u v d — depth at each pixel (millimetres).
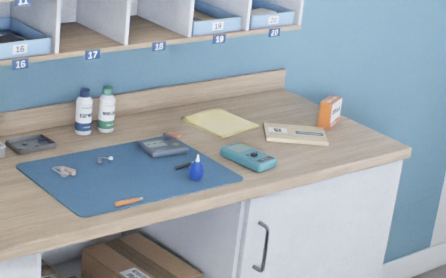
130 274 2317
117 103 2505
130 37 2247
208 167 2259
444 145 3549
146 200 2060
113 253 2406
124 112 2530
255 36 2748
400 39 3165
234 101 2720
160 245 2529
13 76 2295
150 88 2575
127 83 2520
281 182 2236
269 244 2323
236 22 2384
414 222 3604
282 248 2360
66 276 2508
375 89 3173
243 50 2738
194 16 2434
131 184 2128
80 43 2165
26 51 2036
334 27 2942
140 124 2483
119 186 2112
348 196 2452
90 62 2423
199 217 2372
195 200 2090
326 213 2420
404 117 3329
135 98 2537
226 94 2737
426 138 3458
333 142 2496
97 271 2377
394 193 2577
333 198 2416
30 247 1845
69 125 2428
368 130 2607
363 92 3139
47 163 2189
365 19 3019
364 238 2563
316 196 2370
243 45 2731
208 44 2648
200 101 2685
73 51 2103
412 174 3482
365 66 3099
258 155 2296
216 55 2680
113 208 2008
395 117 3296
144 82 2555
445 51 3348
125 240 2477
